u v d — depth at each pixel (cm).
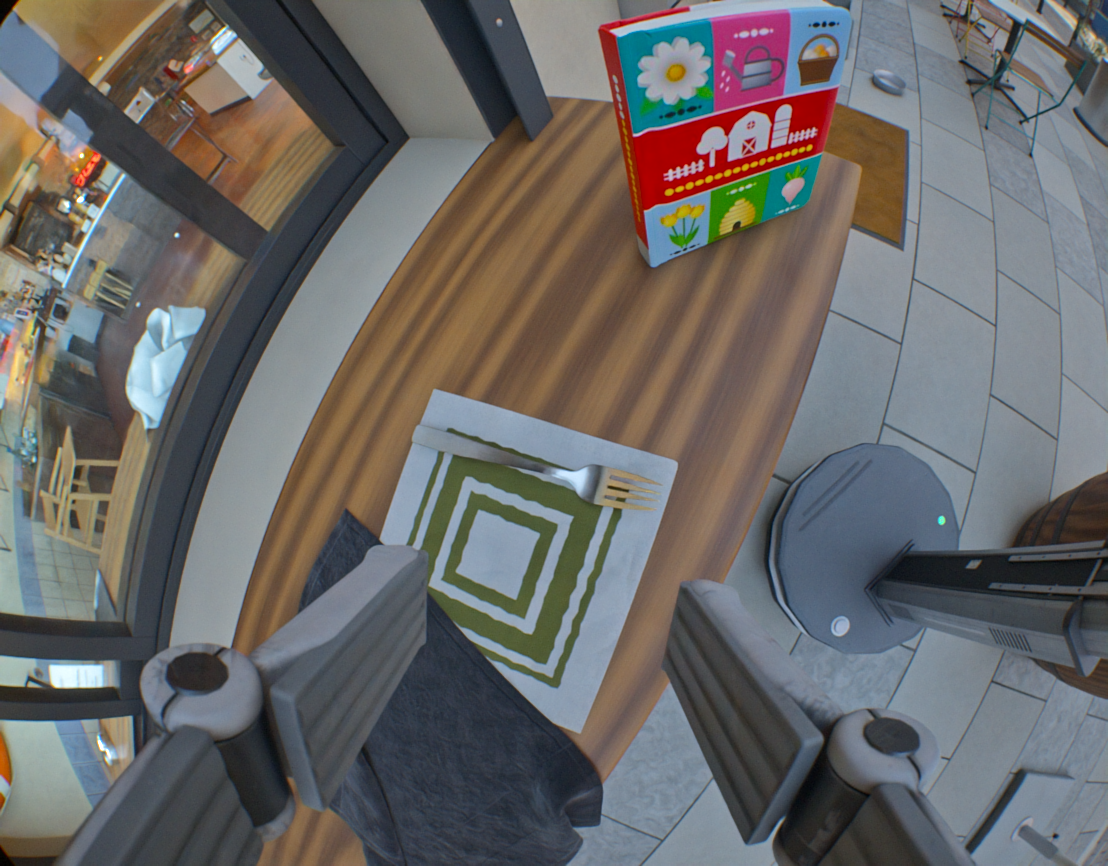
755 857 90.5
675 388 31.8
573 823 25.1
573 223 37.5
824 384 124.7
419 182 44.3
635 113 19.8
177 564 39.0
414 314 39.0
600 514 30.8
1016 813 57.4
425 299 39.1
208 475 41.4
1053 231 109.7
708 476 29.8
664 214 28.8
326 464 37.4
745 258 33.1
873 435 117.4
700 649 8.0
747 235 33.6
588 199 37.9
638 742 111.2
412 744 29.1
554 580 30.4
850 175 32.9
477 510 32.9
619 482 30.1
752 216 31.8
